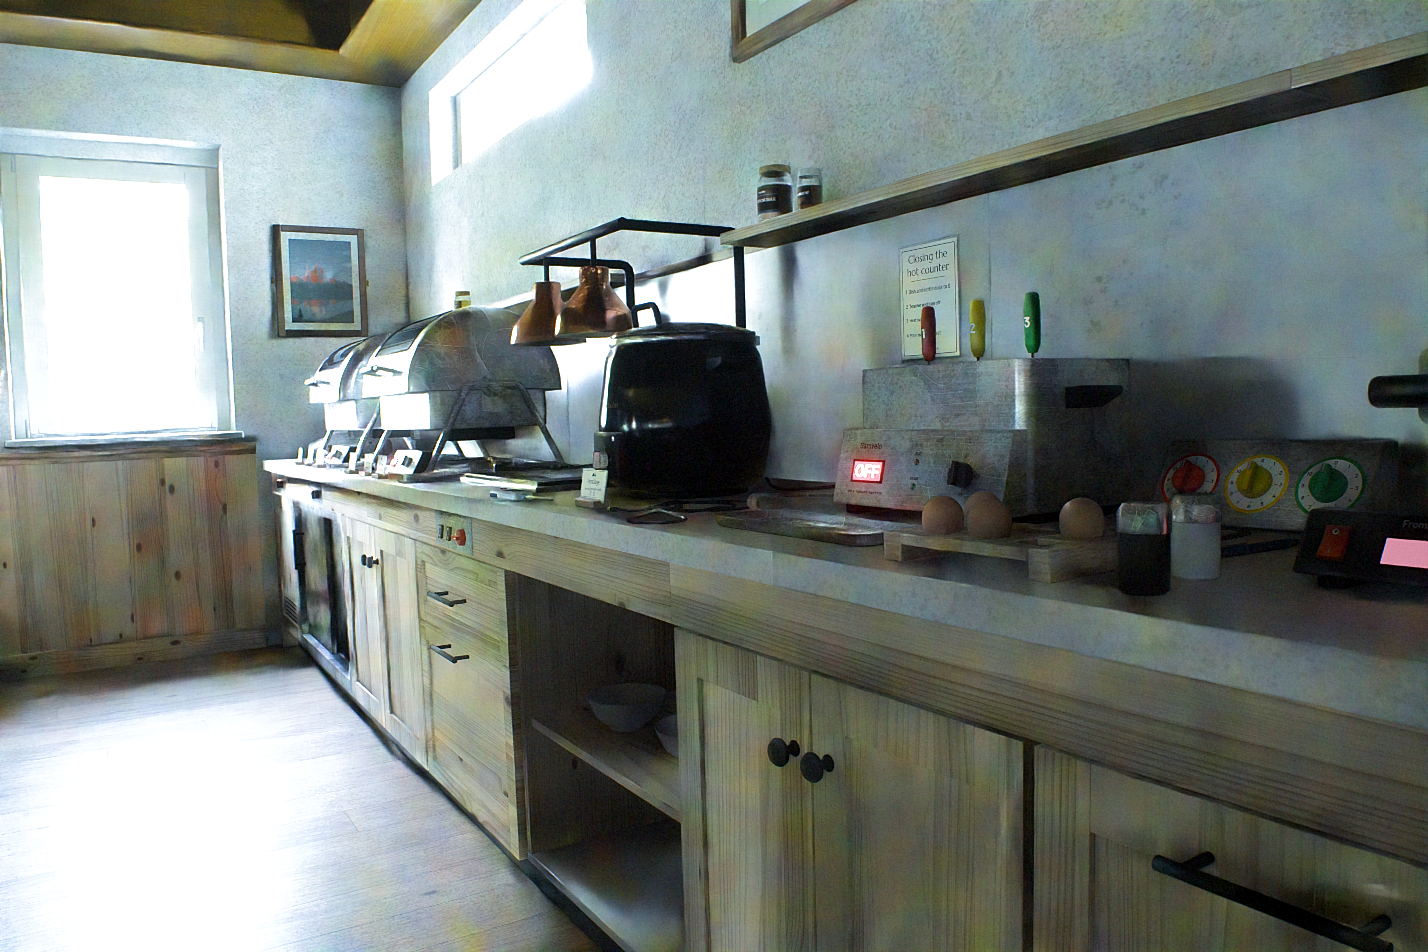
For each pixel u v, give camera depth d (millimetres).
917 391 1442
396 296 4787
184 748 3108
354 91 4641
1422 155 1160
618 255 2948
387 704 2895
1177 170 1434
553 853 2036
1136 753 799
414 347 2764
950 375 1386
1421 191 1164
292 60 4308
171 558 4299
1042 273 1652
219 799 2676
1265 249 1333
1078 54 1576
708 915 1408
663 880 1905
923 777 1024
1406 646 624
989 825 939
